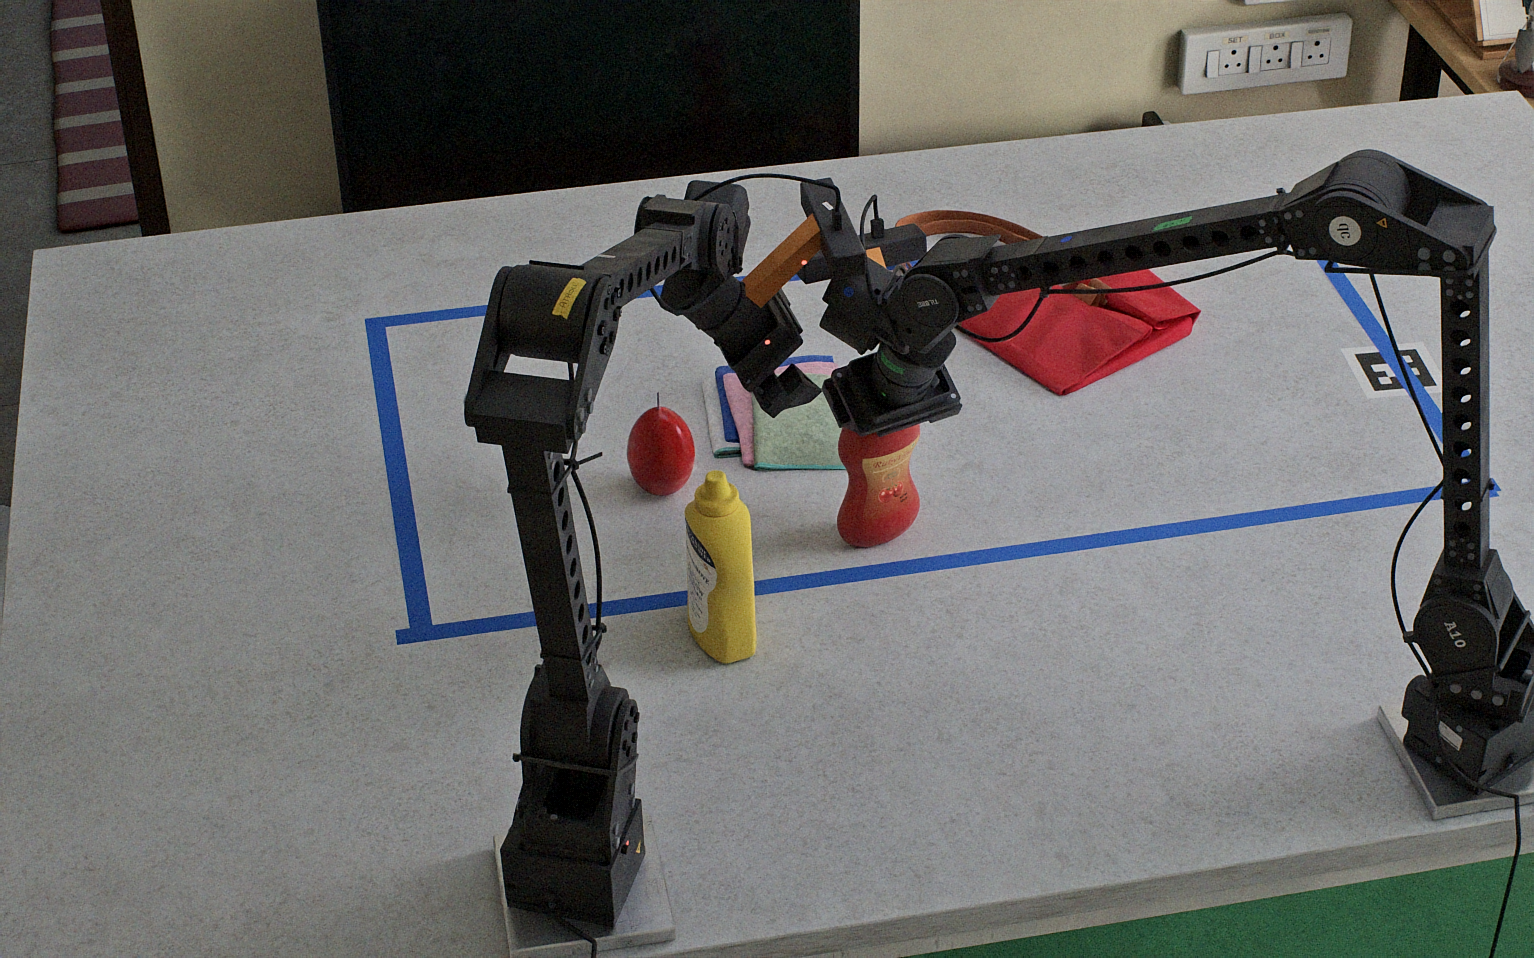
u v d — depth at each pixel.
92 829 2.210
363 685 2.361
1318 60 3.802
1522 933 2.930
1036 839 2.193
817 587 2.470
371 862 2.177
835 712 2.326
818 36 3.450
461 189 3.468
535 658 2.390
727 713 2.326
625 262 1.976
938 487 2.596
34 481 2.619
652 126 3.477
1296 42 3.772
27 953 2.092
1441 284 1.997
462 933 2.111
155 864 2.176
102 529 2.553
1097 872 2.160
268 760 2.280
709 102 3.474
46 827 2.212
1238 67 3.779
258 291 2.905
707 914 2.126
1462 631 2.144
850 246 2.243
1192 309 2.799
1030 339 2.770
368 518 2.564
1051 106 3.780
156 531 2.550
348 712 2.331
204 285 2.917
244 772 2.268
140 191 3.528
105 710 2.335
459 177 3.457
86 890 2.151
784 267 2.288
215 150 3.516
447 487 2.604
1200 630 2.412
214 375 2.770
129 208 4.701
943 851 2.183
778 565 2.497
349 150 3.394
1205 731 2.299
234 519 2.564
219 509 2.578
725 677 2.366
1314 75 3.816
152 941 2.104
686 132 3.494
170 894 2.147
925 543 2.523
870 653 2.391
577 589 1.964
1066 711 2.323
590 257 2.955
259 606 2.454
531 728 2.065
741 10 3.401
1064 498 2.579
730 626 2.351
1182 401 2.713
